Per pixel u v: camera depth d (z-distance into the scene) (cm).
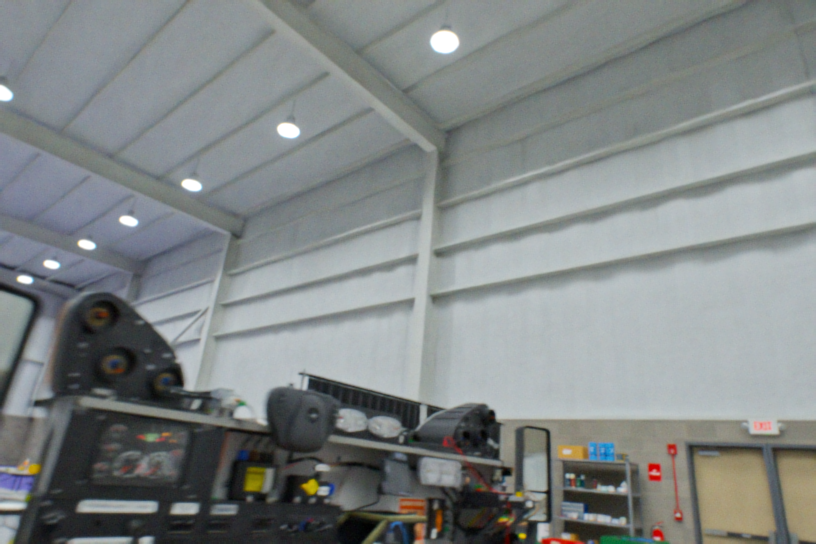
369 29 1086.4
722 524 716.5
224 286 1864.6
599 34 1046.4
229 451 174.7
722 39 955.8
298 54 1170.4
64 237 2260.0
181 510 147.7
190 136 1509.1
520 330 1029.4
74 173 1777.0
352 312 1378.3
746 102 868.3
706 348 799.8
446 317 1165.4
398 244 1352.7
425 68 1175.7
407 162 1443.9
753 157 853.0
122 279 2660.7
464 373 1079.0
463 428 280.0
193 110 1394.2
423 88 1236.8
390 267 1345.8
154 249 2377.2
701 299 828.7
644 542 520.3
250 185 1746.1
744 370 759.8
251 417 1495.5
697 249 859.6
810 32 861.4
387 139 1437.9
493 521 245.5
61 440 129.2
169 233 2188.8
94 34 1168.8
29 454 2636.0
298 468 194.3
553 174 1106.3
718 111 894.4
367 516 197.6
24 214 2138.5
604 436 842.9
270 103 1338.6
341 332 1379.3
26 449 2692.7
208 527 152.2
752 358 755.7
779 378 726.4
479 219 1200.6
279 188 1747.6
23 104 1436.7
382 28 1080.9
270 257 1717.1
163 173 1723.0
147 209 1990.5
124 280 2622.7
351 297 1400.9
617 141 1026.1
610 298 930.8
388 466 209.8
